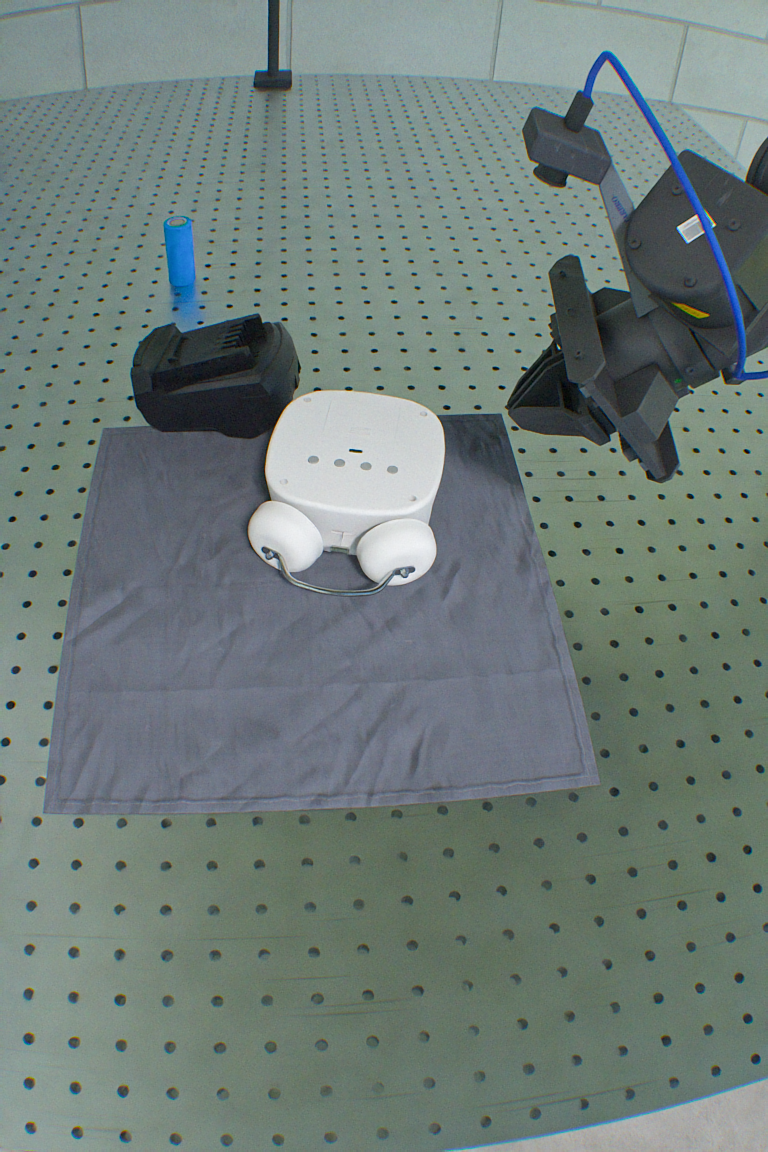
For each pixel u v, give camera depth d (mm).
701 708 488
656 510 594
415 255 802
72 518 556
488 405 656
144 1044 344
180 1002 360
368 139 1001
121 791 432
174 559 538
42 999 351
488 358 696
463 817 437
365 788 445
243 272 765
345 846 423
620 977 379
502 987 376
